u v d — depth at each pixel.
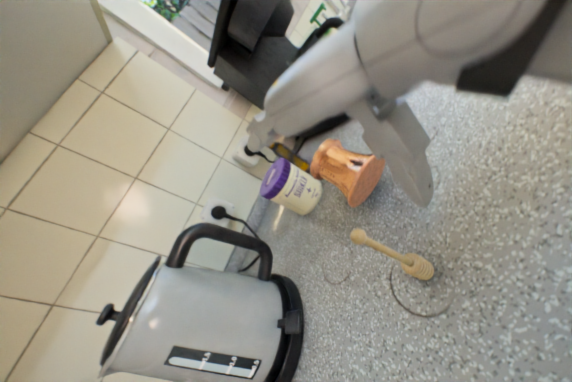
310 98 0.114
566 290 0.123
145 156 0.483
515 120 0.191
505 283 0.147
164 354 0.208
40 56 0.330
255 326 0.256
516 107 0.196
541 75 0.060
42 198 0.388
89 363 0.403
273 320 0.272
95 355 0.409
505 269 0.151
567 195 0.142
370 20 0.078
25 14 0.278
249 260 0.547
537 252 0.141
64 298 0.393
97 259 0.424
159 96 0.507
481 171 0.195
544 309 0.127
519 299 0.138
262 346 0.252
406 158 0.124
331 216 0.352
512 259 0.150
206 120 0.563
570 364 0.110
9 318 0.352
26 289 0.367
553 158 0.157
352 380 0.200
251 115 0.635
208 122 0.565
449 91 0.271
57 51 0.354
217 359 0.227
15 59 0.297
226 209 0.525
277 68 0.501
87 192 0.423
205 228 0.285
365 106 0.120
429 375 0.156
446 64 0.071
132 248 0.457
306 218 0.414
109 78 0.456
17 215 0.368
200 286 0.253
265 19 0.342
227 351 0.233
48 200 0.392
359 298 0.237
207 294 0.250
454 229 0.191
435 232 0.204
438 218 0.208
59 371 0.380
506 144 0.188
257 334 0.253
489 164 0.193
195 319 0.227
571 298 0.120
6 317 0.351
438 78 0.080
